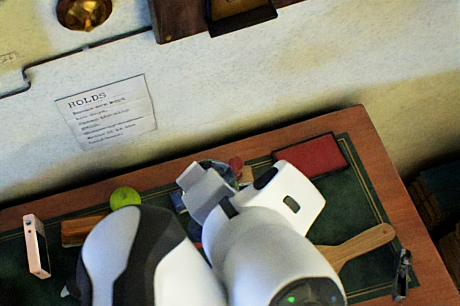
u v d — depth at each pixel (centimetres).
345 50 79.8
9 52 62.1
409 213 83.7
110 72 70.5
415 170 145.4
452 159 144.3
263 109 90.8
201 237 60.0
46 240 92.5
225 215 51.5
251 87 83.0
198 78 77.0
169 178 93.1
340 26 73.7
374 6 71.3
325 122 92.2
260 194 51.4
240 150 92.9
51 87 70.4
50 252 91.5
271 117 94.3
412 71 91.3
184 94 80.1
